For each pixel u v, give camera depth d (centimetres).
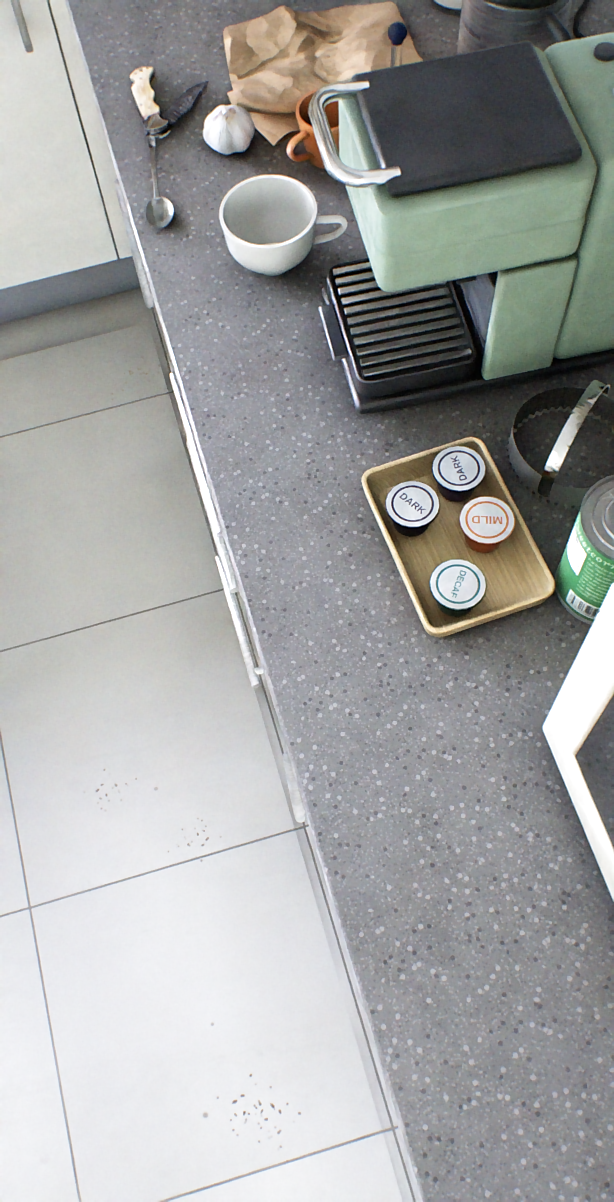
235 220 100.7
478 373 93.2
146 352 213.7
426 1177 68.5
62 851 171.0
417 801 79.1
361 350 91.3
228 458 93.2
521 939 74.5
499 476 88.3
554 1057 71.1
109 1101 154.7
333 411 94.7
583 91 77.2
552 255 80.1
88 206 191.8
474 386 93.1
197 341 99.0
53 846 171.4
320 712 82.6
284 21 114.9
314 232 97.9
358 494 90.9
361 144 76.3
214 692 181.3
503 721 81.4
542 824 77.9
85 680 183.6
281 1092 153.9
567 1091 70.2
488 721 81.5
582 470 90.7
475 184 73.8
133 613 188.7
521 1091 70.4
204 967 162.0
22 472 202.9
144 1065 156.5
